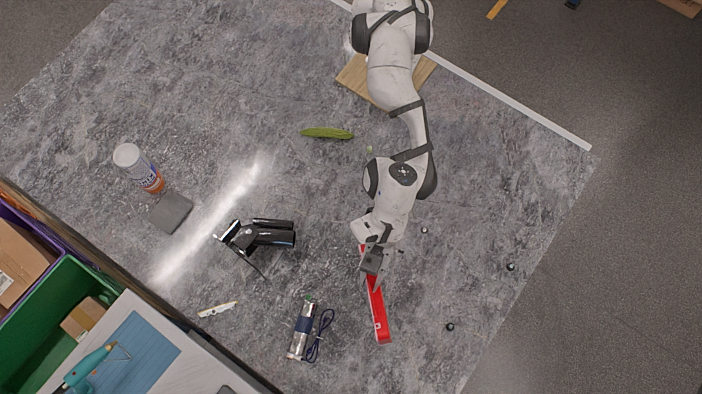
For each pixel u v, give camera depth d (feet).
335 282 5.779
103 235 5.955
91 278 7.617
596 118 9.202
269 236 5.590
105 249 5.901
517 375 7.793
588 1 10.029
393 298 5.721
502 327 8.023
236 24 6.901
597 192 8.746
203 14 6.954
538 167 6.229
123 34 6.851
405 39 4.267
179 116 6.454
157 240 5.936
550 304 8.137
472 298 5.720
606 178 8.829
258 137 6.359
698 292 8.196
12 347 6.939
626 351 7.905
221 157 6.273
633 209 8.648
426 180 4.267
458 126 6.408
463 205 6.073
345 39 6.823
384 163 4.156
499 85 9.420
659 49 9.673
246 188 6.142
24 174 6.201
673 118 9.202
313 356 5.521
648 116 9.215
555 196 6.109
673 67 9.546
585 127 9.144
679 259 8.370
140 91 6.570
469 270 5.822
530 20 9.883
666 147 9.018
